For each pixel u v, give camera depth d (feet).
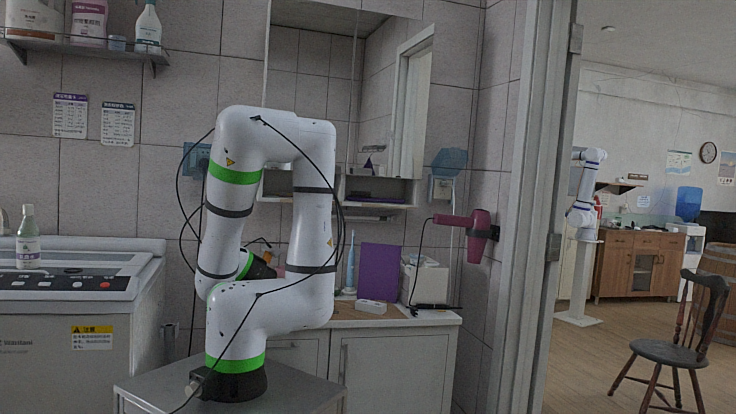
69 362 3.440
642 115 17.677
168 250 5.413
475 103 6.310
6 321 3.291
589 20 12.544
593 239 14.155
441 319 5.179
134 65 5.106
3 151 4.835
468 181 6.403
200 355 4.042
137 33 4.843
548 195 5.343
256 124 3.295
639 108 17.602
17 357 3.335
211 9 5.268
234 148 3.286
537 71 5.134
